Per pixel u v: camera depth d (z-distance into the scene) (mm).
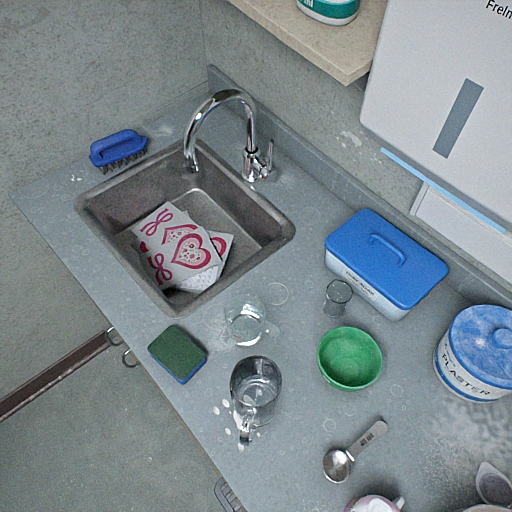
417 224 954
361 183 1009
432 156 647
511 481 777
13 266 1276
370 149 935
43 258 1325
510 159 564
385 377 859
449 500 761
